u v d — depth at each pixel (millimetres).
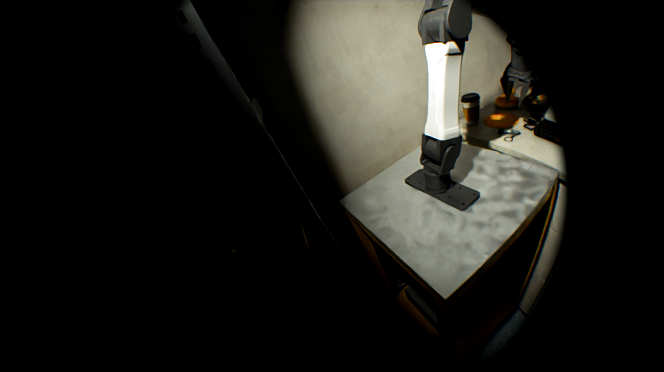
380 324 723
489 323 771
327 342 746
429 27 360
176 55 479
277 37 528
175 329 549
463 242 406
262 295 534
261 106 557
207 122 402
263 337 828
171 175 315
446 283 361
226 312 533
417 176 608
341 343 725
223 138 314
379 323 717
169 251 725
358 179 806
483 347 853
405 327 1098
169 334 540
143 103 504
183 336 518
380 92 674
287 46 545
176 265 760
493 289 787
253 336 880
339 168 761
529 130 577
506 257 815
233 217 736
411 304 987
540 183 416
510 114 677
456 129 438
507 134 611
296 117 640
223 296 585
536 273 659
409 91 698
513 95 772
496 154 550
